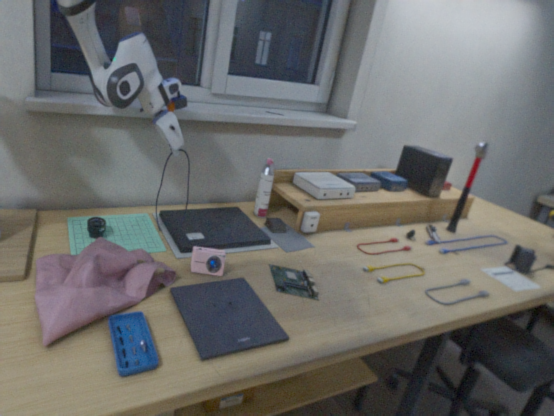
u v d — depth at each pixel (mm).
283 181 1370
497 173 2050
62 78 1137
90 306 698
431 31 1491
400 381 1841
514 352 1413
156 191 1258
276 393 1447
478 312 942
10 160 1042
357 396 1645
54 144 1074
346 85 1477
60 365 623
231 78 1334
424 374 1072
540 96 1951
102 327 715
